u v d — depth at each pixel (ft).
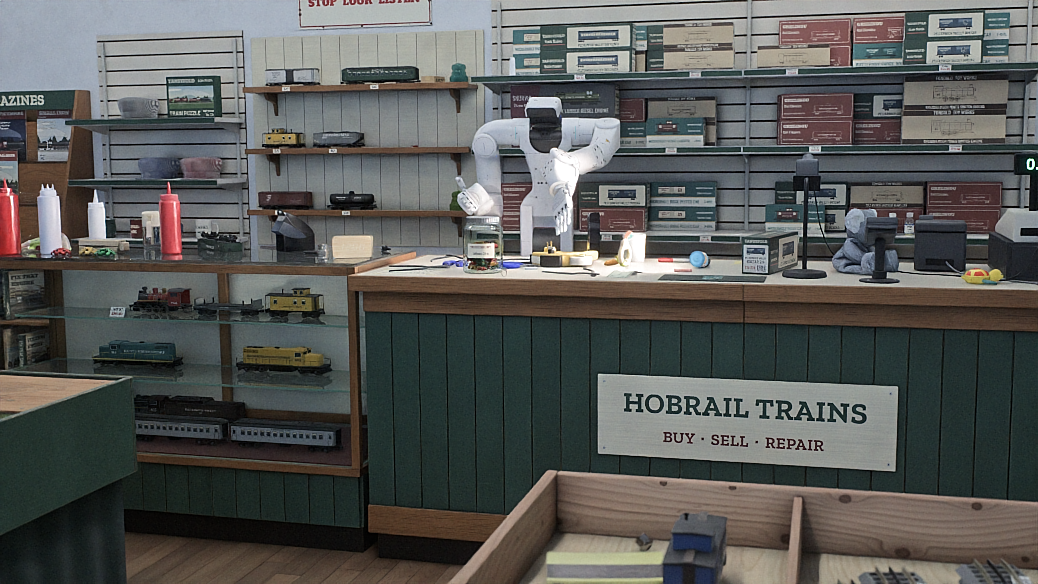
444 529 11.690
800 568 5.241
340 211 18.349
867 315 10.372
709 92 17.152
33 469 7.234
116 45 19.616
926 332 10.295
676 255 17.586
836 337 10.503
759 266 11.217
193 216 19.617
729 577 5.139
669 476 11.060
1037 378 10.100
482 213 13.784
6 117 20.114
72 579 7.778
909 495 5.318
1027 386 10.129
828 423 10.573
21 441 7.120
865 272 11.063
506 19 17.818
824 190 16.552
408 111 18.411
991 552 5.233
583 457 11.261
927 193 16.199
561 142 14.150
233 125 19.040
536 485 5.527
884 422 10.443
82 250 12.817
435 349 11.529
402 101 18.417
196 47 19.234
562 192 12.001
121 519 8.285
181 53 19.344
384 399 11.737
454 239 18.462
